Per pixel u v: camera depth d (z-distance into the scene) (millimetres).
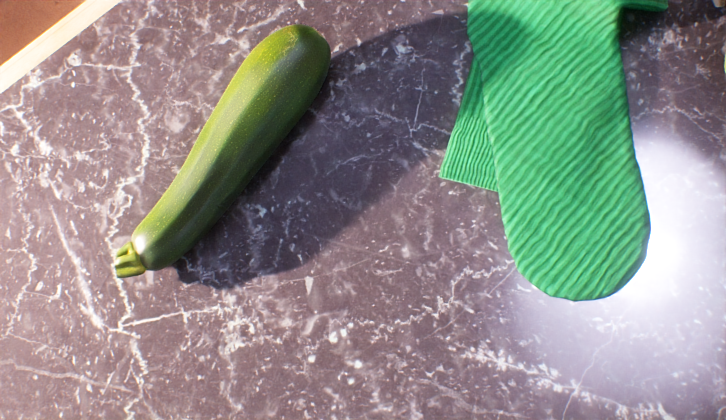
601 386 993
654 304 1002
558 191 1025
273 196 1068
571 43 1053
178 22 1117
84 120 1108
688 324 995
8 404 1058
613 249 1012
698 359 988
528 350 1008
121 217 1082
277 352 1036
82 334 1063
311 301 1042
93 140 1103
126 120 1103
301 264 1050
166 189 1083
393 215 1049
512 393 1002
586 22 1049
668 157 1028
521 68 1054
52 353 1063
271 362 1035
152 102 1103
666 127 1034
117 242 1078
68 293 1073
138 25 1122
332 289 1042
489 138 1045
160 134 1095
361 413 1015
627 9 1062
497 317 1017
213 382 1038
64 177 1098
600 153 1031
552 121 1039
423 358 1018
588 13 1042
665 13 1056
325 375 1026
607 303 1008
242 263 1058
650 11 1059
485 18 1069
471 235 1036
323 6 1101
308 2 1104
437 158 1055
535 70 1052
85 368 1056
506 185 1033
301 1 1105
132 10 1126
